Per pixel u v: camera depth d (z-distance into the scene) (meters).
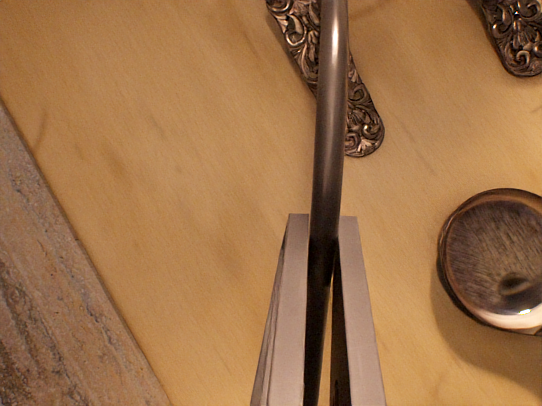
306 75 0.164
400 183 0.172
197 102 0.181
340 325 0.067
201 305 0.178
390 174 0.173
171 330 0.179
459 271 0.167
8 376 0.182
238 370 0.175
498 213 0.166
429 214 0.170
